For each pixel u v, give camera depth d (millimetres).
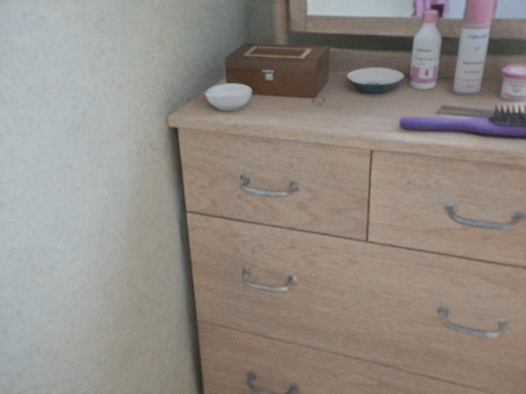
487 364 1109
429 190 1003
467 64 1131
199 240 1229
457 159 964
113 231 1039
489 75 1215
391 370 1194
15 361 867
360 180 1040
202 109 1135
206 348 1357
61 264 925
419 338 1137
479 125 968
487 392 1136
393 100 1141
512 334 1065
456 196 991
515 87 1102
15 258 835
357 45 1384
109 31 956
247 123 1063
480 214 990
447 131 996
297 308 1213
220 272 1245
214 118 1090
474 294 1057
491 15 1099
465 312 1078
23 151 820
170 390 1333
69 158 907
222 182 1146
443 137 974
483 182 966
